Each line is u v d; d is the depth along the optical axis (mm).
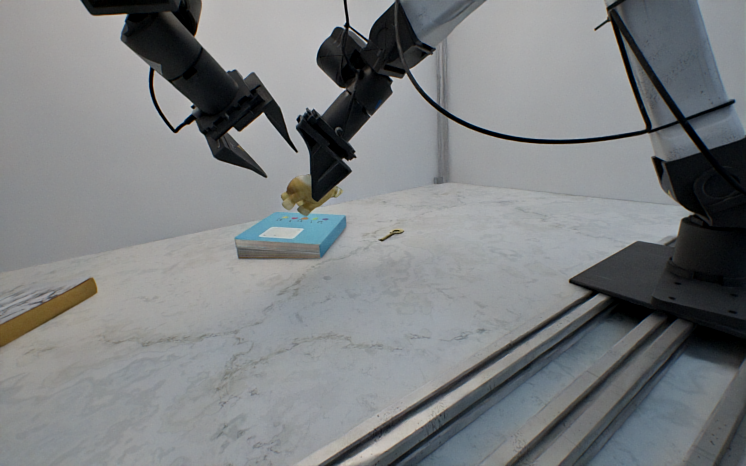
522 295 430
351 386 300
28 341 428
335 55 470
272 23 902
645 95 324
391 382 301
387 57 420
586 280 380
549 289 439
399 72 482
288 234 673
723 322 282
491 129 1132
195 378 330
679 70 301
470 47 1125
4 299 501
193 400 301
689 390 264
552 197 944
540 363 295
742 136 289
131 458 249
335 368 326
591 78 844
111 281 609
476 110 1166
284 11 912
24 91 678
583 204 841
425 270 533
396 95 1171
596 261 509
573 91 886
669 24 295
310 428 261
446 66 1228
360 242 702
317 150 473
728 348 305
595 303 343
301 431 259
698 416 241
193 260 684
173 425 275
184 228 894
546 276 476
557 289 437
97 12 295
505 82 1047
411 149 1261
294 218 773
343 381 308
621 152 827
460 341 349
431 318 397
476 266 531
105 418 289
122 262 713
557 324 314
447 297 442
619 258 430
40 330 453
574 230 656
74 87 717
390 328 384
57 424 288
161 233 867
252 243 649
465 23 1120
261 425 268
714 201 304
